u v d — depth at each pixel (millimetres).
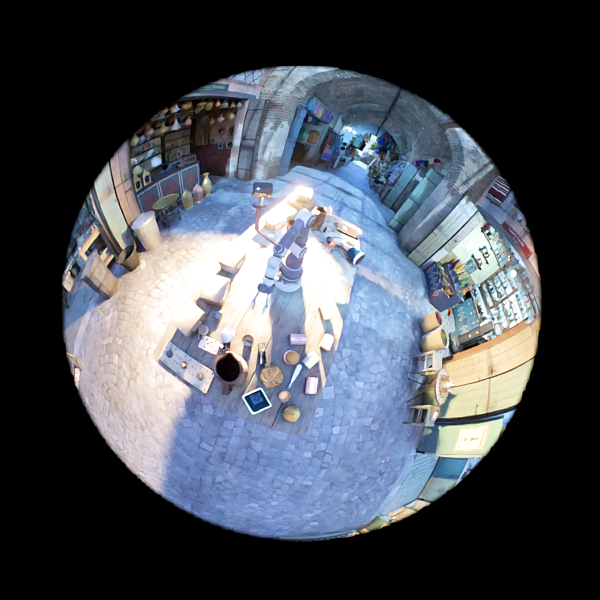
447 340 1670
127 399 629
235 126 1546
